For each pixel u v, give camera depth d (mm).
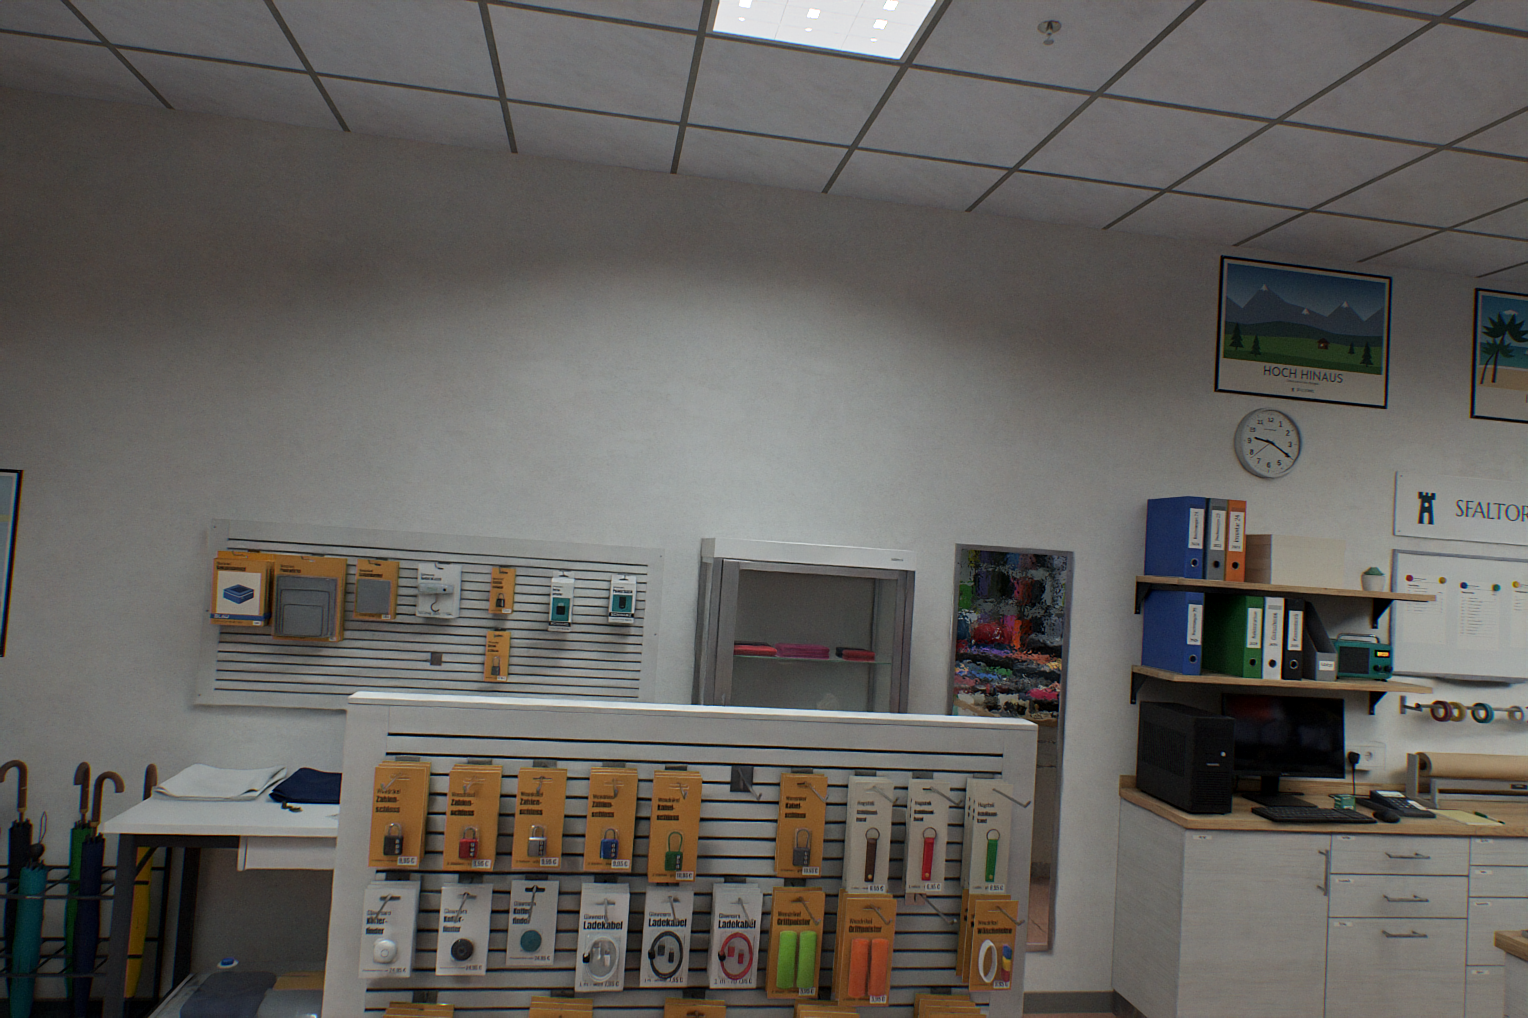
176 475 3456
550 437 3673
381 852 1605
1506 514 4333
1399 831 3679
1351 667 4006
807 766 1795
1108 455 4043
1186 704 4064
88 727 3383
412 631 3541
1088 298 4051
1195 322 4128
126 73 3238
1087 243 4059
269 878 3462
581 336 3705
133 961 3242
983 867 1780
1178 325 4115
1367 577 4038
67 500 3396
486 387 3641
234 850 3447
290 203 3549
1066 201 3801
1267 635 3811
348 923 1646
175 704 3431
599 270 3724
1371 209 3679
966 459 3941
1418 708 4143
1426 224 3790
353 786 1655
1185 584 3754
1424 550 4273
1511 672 4310
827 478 3844
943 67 2846
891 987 1808
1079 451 4022
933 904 1814
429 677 3545
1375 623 4213
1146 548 4035
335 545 3518
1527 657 4326
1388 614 4233
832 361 3863
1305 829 3615
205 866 3430
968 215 3977
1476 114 2911
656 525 3728
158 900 3401
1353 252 4153
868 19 2768
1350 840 3666
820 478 3839
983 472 3951
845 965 1701
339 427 3551
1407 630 4231
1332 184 3478
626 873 1736
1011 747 1849
